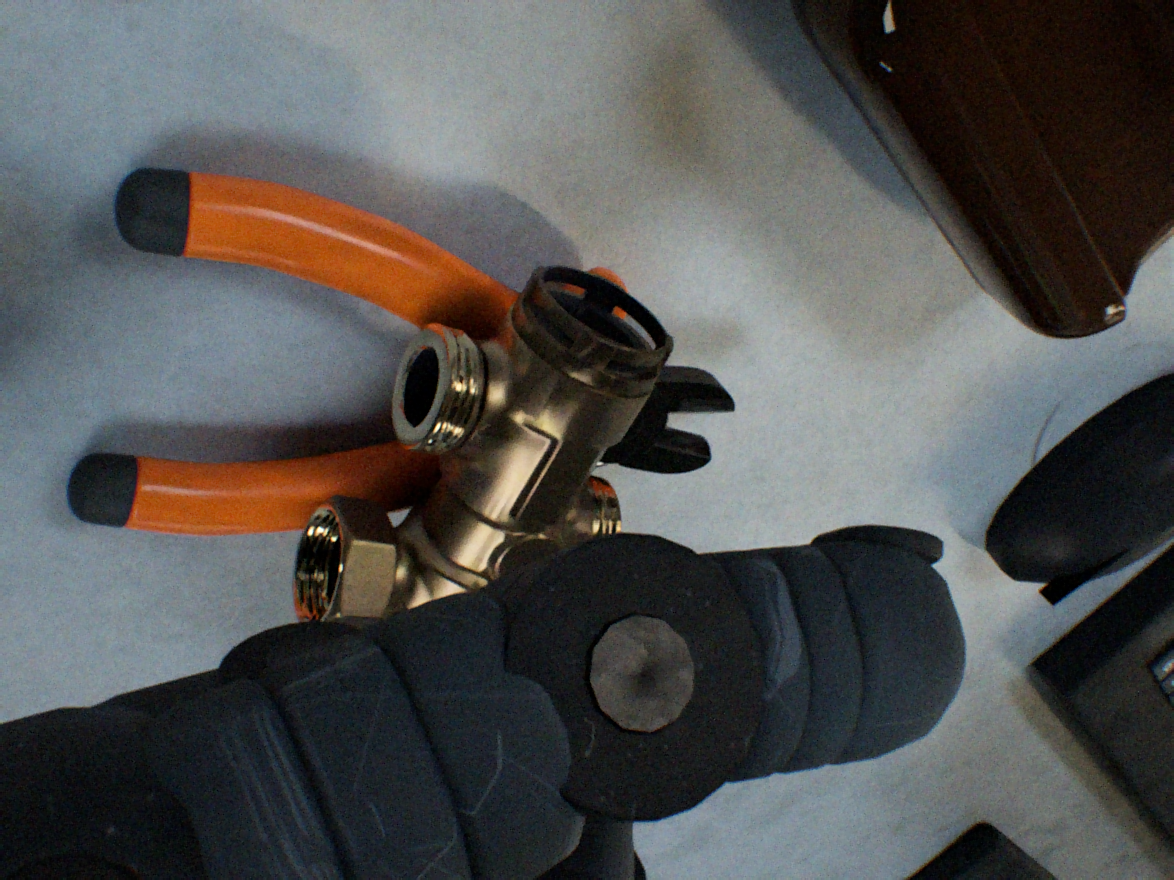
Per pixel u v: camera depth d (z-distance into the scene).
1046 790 0.579
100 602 0.271
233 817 0.072
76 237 0.219
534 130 0.246
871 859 0.539
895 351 0.336
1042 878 0.614
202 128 0.217
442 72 0.230
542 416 0.225
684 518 0.341
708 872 0.478
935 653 0.095
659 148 0.262
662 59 0.249
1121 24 0.240
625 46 0.244
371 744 0.076
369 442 0.276
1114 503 0.386
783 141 0.275
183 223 0.211
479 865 0.079
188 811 0.072
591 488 0.264
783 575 0.093
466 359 0.220
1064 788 0.588
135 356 0.238
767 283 0.300
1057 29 0.233
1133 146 0.263
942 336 0.341
